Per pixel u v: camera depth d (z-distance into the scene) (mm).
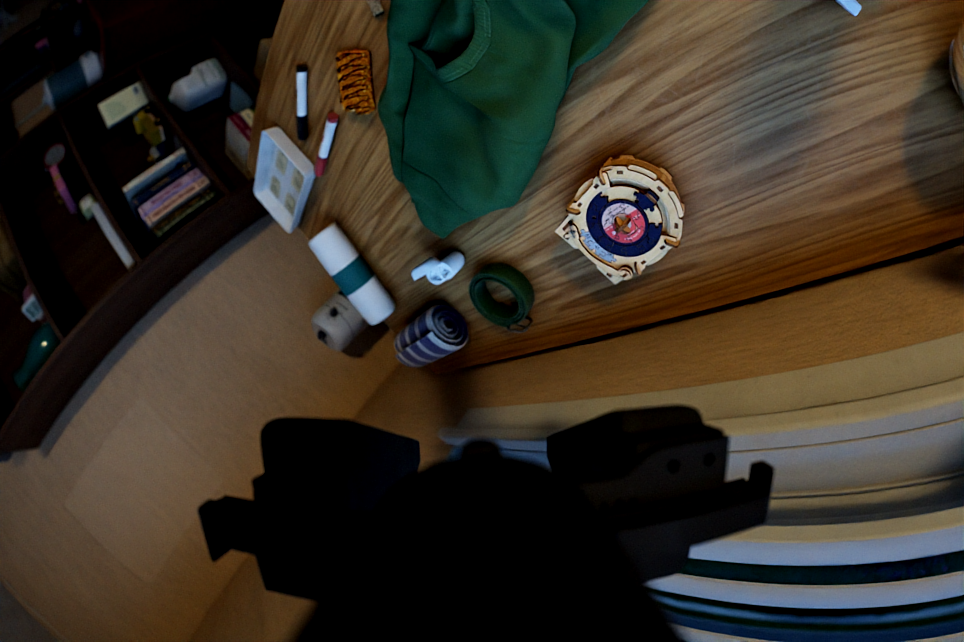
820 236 243
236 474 939
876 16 79
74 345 501
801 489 239
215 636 562
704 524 75
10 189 349
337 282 644
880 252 205
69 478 534
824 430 187
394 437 134
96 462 622
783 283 300
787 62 164
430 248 556
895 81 104
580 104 294
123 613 506
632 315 448
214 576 784
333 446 93
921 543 92
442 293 626
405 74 311
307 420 95
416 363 718
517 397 599
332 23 322
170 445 815
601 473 108
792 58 158
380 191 516
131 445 724
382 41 323
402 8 246
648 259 329
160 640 557
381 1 281
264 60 1012
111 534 589
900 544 106
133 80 613
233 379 1001
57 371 464
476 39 246
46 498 445
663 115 261
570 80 277
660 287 396
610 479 81
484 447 72
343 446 94
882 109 130
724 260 326
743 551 214
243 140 906
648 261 330
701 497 84
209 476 878
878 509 163
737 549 217
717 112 232
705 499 84
